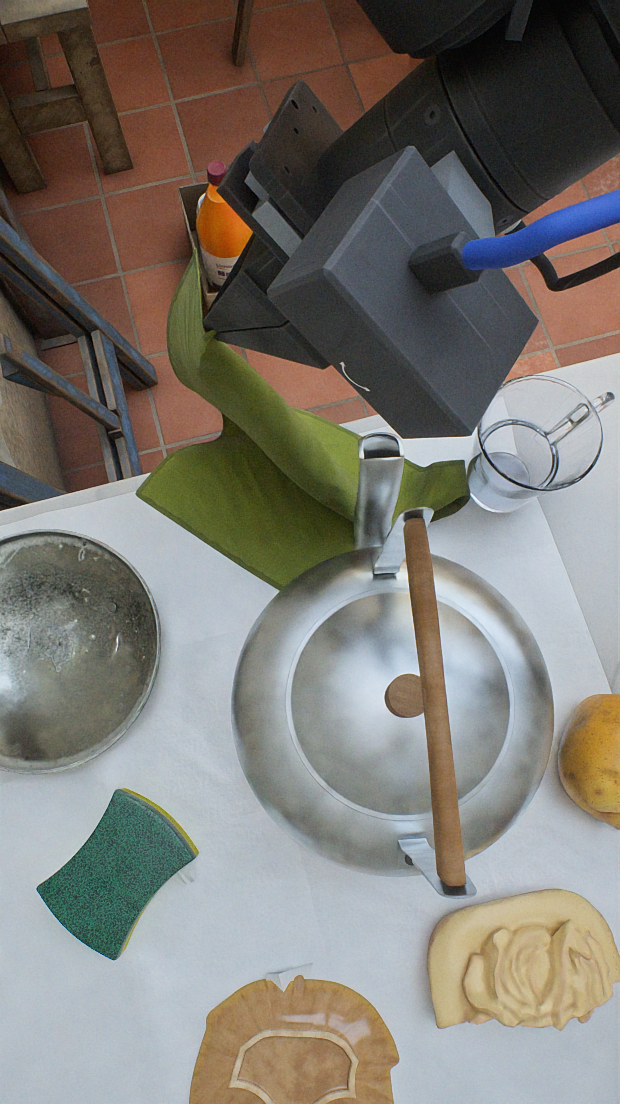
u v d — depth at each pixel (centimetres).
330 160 25.9
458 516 56.4
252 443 58.2
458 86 22.4
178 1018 47.7
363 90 161.0
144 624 52.5
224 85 161.4
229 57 163.4
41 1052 47.2
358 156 24.9
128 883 47.2
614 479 57.3
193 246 136.1
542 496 56.9
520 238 16.1
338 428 57.5
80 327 119.0
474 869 50.0
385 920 49.2
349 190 20.3
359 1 21.0
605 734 46.1
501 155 22.8
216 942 48.9
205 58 163.3
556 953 44.6
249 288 27.7
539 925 46.1
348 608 41.2
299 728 39.5
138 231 151.9
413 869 40.2
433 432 21.9
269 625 43.1
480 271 18.1
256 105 160.0
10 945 48.8
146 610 52.5
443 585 43.0
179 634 54.1
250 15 152.0
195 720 52.5
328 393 142.5
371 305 18.6
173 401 142.1
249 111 159.6
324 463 47.6
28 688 52.8
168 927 49.1
